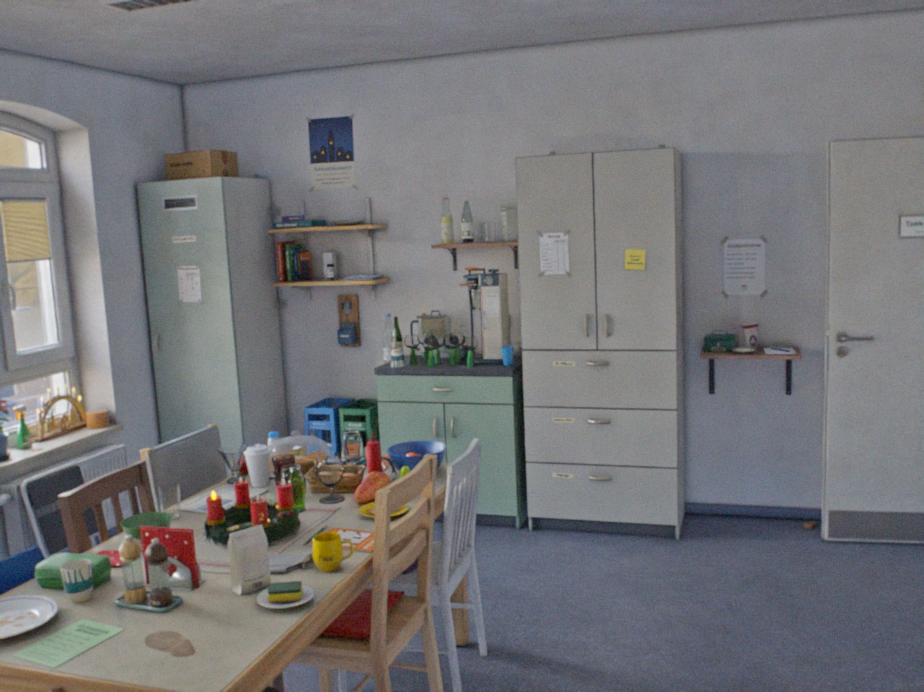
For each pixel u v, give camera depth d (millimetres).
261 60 4884
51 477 4274
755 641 3444
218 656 1989
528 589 4046
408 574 3135
